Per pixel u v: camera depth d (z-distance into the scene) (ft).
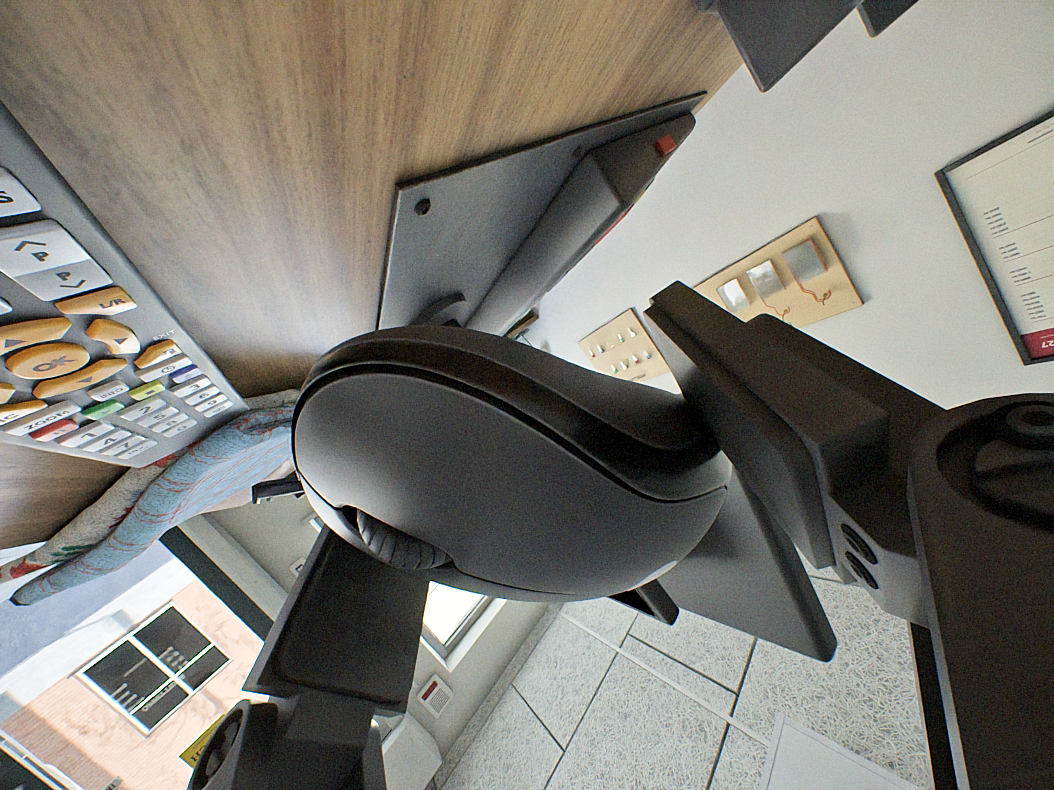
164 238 0.314
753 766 3.598
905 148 2.810
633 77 0.651
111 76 0.207
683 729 4.255
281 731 0.176
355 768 0.195
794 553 0.882
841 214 3.285
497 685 6.831
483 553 0.166
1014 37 2.258
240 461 0.759
